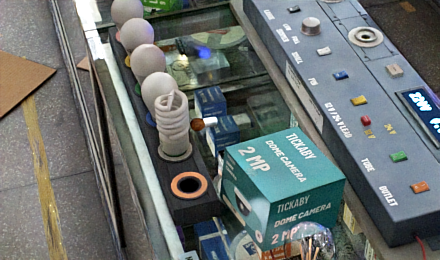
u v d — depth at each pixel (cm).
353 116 121.5
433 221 107.6
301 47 135.6
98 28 155.1
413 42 311.2
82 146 270.4
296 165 109.9
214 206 114.9
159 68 129.1
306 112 130.6
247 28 150.3
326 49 134.1
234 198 113.0
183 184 117.8
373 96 125.0
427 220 107.0
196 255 111.0
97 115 169.6
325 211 111.0
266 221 105.8
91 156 238.0
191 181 118.0
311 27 137.3
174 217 113.9
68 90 294.1
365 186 112.2
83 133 258.8
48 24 328.0
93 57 147.7
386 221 107.5
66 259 232.9
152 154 122.8
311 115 128.3
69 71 261.6
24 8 337.9
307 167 109.7
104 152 173.5
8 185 257.1
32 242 238.4
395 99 124.3
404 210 106.5
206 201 114.0
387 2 333.6
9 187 256.4
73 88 259.5
